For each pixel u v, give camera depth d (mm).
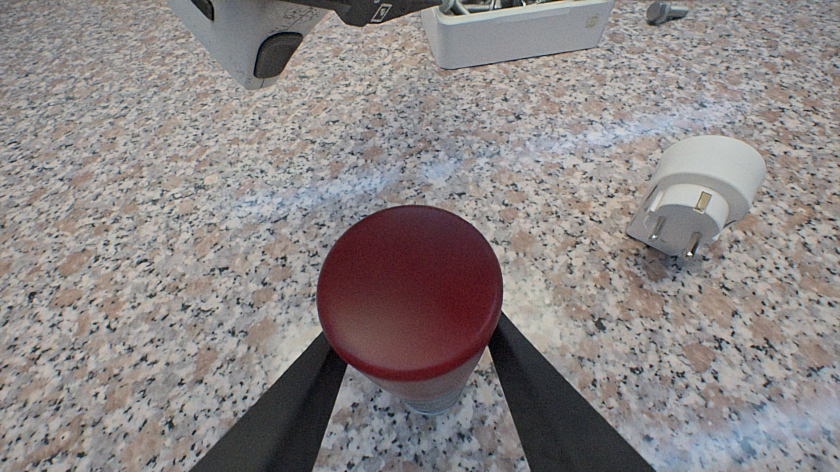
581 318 208
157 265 248
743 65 344
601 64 359
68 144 335
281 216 267
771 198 250
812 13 393
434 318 66
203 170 302
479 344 64
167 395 197
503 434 177
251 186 288
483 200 265
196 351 211
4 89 400
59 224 276
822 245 227
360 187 280
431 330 65
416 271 72
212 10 134
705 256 227
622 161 280
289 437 54
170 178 299
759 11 402
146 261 251
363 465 172
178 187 292
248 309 224
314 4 120
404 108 336
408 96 347
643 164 276
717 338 197
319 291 71
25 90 396
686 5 420
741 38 372
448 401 135
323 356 76
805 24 380
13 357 215
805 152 274
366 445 177
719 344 195
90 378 205
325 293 70
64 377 206
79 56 436
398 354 63
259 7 118
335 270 73
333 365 80
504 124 314
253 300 228
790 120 295
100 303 233
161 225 269
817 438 168
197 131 334
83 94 384
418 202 267
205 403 193
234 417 188
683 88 329
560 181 271
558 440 52
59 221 278
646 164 276
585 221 248
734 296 211
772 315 203
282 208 272
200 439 183
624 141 293
